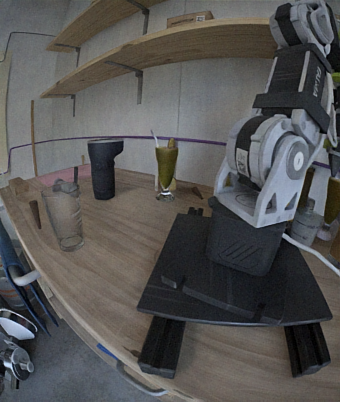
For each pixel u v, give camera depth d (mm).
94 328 145
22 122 883
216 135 551
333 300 166
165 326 137
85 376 557
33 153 991
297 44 124
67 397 402
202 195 528
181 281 177
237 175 193
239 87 456
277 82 153
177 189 566
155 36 319
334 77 188
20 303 783
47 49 601
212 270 182
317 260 253
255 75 416
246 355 125
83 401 415
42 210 375
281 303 135
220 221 176
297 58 124
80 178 631
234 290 155
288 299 147
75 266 225
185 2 389
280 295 144
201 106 541
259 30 229
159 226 351
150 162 724
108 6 385
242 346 135
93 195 485
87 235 301
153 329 128
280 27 120
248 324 128
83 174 689
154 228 343
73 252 253
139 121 686
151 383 472
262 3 276
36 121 985
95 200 452
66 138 1008
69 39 581
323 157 395
